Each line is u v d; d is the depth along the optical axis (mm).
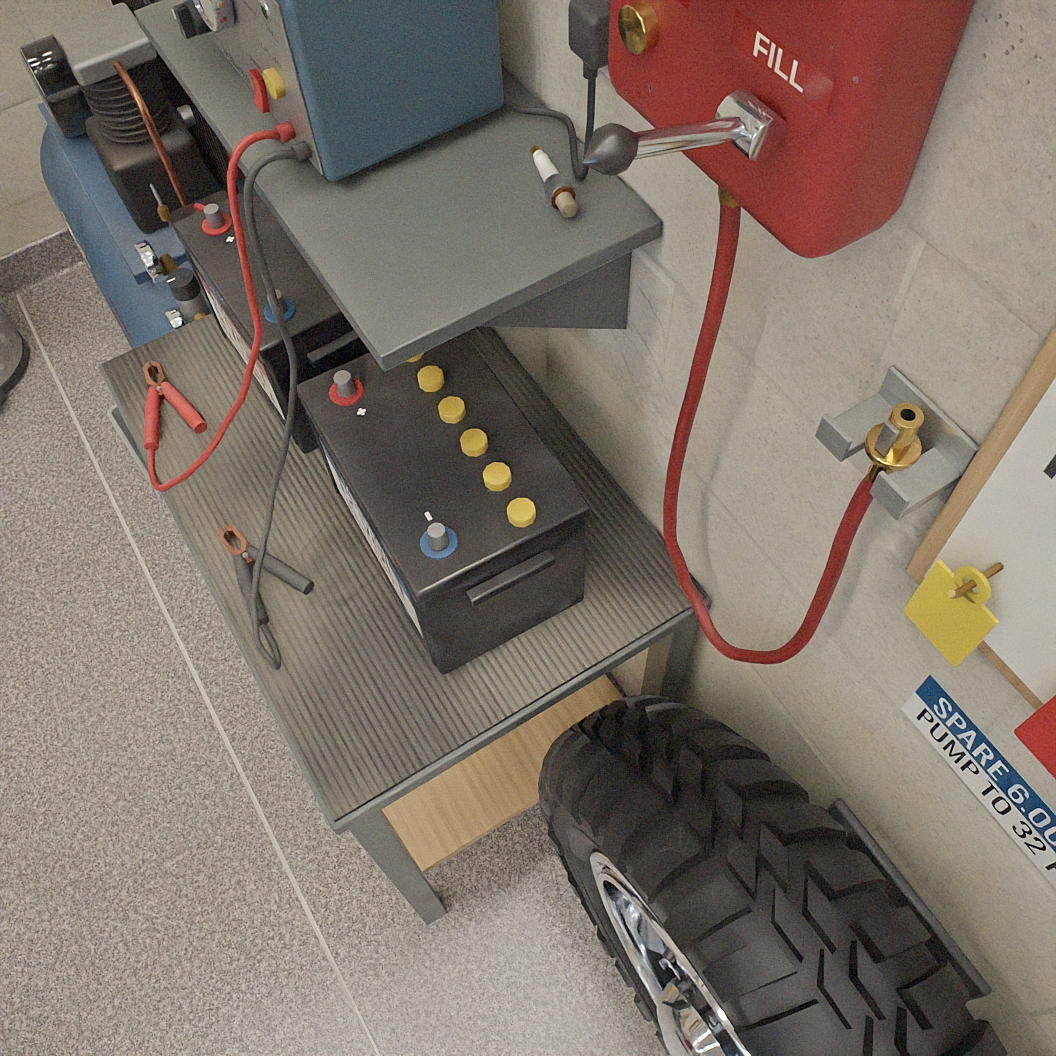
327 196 794
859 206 494
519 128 827
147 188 1545
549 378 1182
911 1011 748
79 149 1736
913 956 779
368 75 724
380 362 714
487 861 1560
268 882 1557
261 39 730
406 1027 1443
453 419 934
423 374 957
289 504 1133
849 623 820
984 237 498
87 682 1745
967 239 508
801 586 865
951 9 414
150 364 1250
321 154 758
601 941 1322
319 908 1534
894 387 610
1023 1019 891
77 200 1782
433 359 981
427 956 1492
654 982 1227
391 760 974
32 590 1846
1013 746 695
